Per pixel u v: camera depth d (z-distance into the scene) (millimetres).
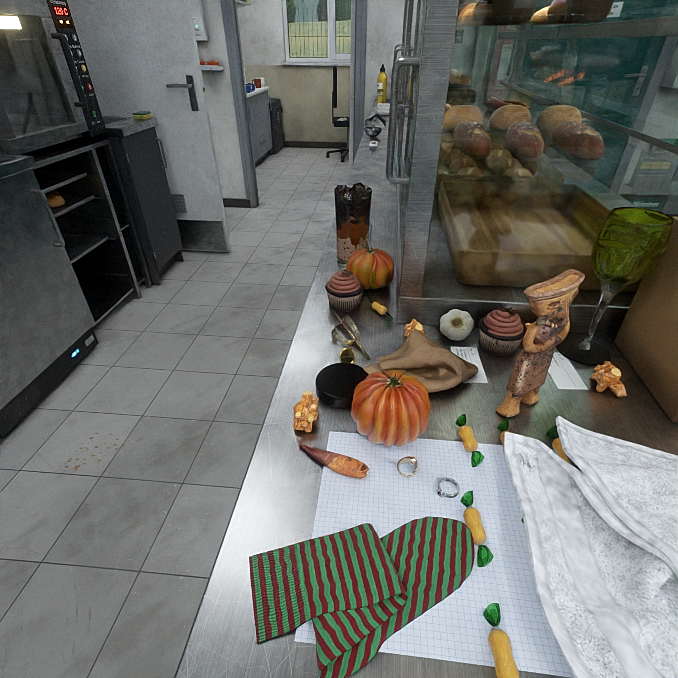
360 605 334
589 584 347
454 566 364
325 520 401
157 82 2531
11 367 1633
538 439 484
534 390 518
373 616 331
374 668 308
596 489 397
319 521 400
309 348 627
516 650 317
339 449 470
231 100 3487
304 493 425
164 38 2403
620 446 471
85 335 2053
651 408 526
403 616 333
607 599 337
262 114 5228
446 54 474
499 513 408
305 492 426
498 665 300
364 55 3213
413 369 580
